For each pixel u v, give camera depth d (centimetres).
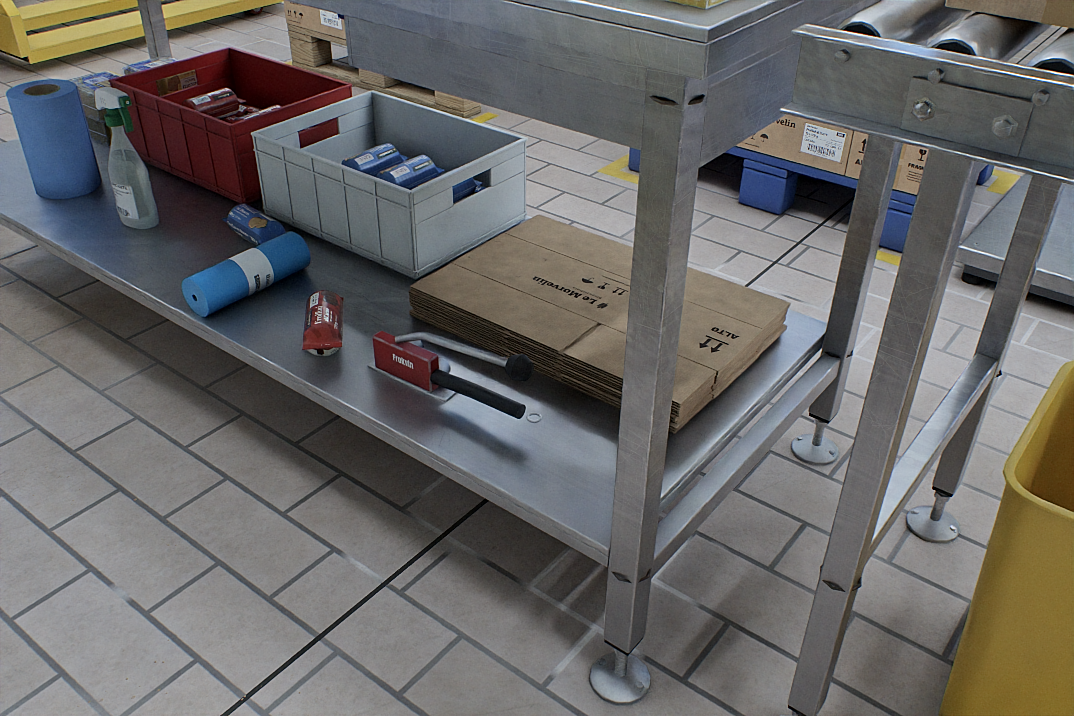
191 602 136.0
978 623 107.0
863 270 142.2
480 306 146.7
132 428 168.3
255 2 382.0
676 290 91.4
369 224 164.2
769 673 127.1
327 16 311.8
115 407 173.2
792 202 244.3
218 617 133.9
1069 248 208.8
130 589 137.9
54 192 188.5
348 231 168.4
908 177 215.6
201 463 160.8
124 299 204.4
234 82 220.6
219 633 131.6
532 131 286.9
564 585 139.4
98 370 182.7
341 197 165.8
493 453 126.6
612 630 118.8
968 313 203.2
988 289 211.6
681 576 141.0
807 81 79.2
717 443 129.6
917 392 179.5
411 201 154.8
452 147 185.5
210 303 151.0
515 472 123.5
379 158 178.2
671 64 75.1
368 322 153.0
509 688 124.7
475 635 131.7
